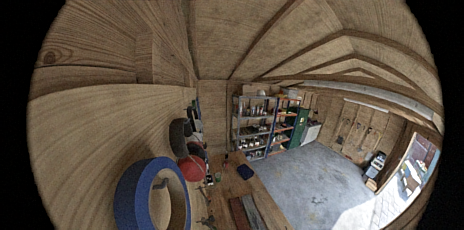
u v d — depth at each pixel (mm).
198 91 1639
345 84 450
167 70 298
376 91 231
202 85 1700
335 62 758
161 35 141
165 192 120
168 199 121
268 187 1661
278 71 1411
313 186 1509
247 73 1523
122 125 61
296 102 2717
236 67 1237
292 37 608
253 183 939
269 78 1389
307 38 572
